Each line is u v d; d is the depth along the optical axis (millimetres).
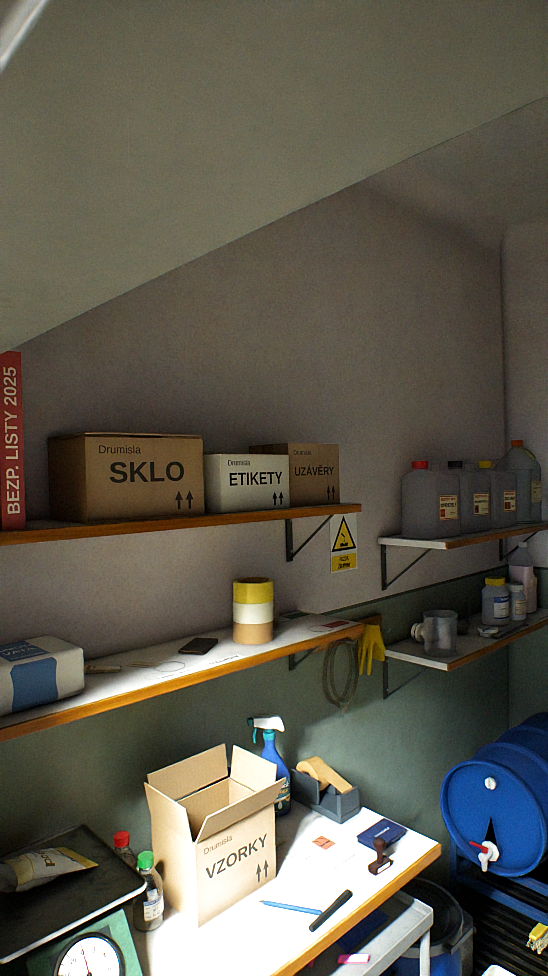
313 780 1597
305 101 201
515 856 2039
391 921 1404
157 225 300
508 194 2268
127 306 1395
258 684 1671
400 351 2135
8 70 179
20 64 177
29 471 1239
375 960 1287
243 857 1261
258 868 1291
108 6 156
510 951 2077
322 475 1555
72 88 190
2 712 1003
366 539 1999
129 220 293
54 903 1031
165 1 155
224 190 265
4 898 1043
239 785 1405
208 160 239
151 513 1186
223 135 221
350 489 1943
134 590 1407
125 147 227
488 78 190
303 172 250
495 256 2633
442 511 1956
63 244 320
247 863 1269
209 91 194
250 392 1653
